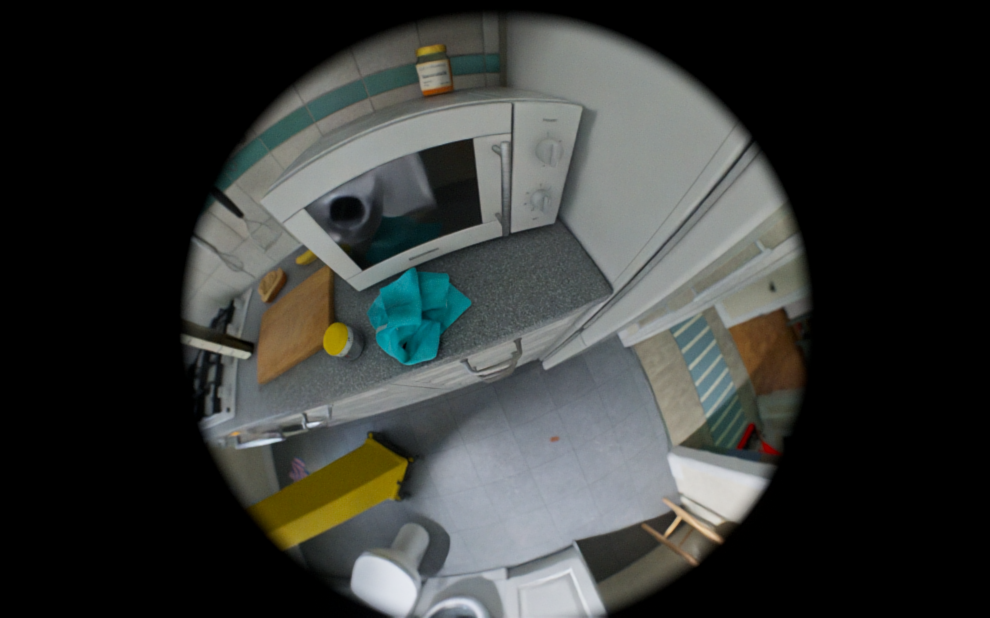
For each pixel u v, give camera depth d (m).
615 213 0.259
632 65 0.082
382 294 0.299
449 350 0.312
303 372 0.296
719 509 0.418
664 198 0.164
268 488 0.668
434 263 0.376
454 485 0.919
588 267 0.364
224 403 0.243
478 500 0.880
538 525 0.796
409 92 0.245
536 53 0.158
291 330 0.310
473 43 0.175
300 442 0.951
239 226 0.257
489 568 0.663
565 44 0.113
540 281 0.353
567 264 0.367
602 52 0.092
